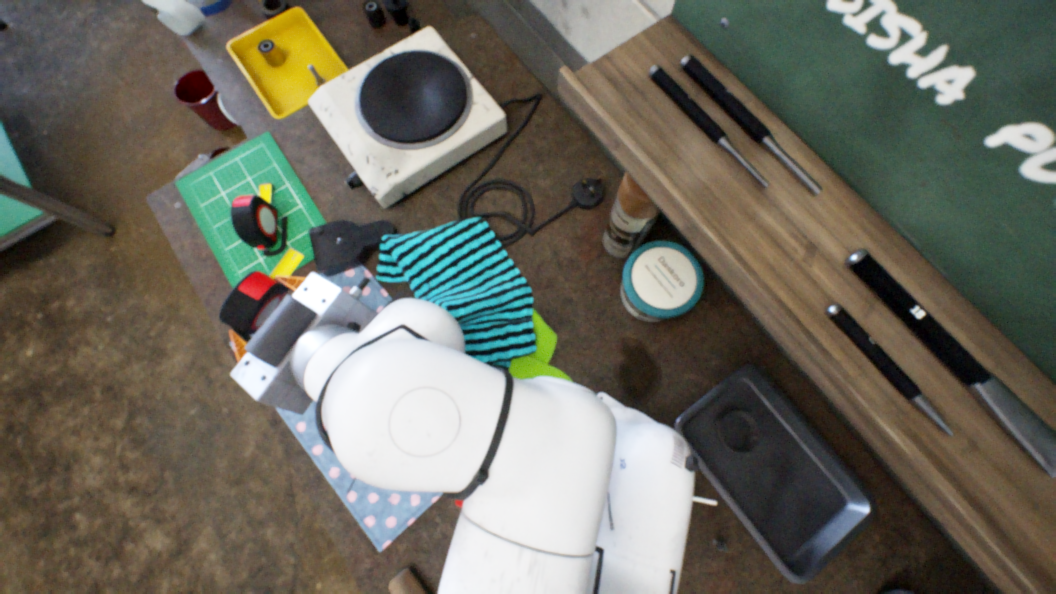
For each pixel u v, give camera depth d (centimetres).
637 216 59.3
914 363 34.0
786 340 35.0
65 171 180.0
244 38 95.6
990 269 32.6
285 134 80.9
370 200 77.3
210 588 139.4
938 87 28.6
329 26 100.3
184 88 174.9
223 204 76.7
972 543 30.8
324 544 142.9
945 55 27.4
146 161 181.4
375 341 29.4
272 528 144.2
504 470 21.8
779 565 58.8
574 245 75.0
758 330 71.0
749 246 36.6
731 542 62.6
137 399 155.3
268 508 145.8
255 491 147.2
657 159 38.8
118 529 144.0
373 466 20.6
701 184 38.2
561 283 73.2
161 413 154.0
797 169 37.5
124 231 172.8
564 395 24.7
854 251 36.5
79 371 157.9
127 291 166.1
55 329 162.1
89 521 144.6
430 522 63.3
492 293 68.7
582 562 23.1
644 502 38.2
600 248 74.9
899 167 33.8
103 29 199.9
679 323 71.3
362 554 62.1
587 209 76.5
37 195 146.8
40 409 154.3
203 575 140.4
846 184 38.2
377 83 75.1
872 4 29.0
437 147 73.1
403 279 72.2
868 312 35.1
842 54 32.4
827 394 34.7
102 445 151.1
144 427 152.7
